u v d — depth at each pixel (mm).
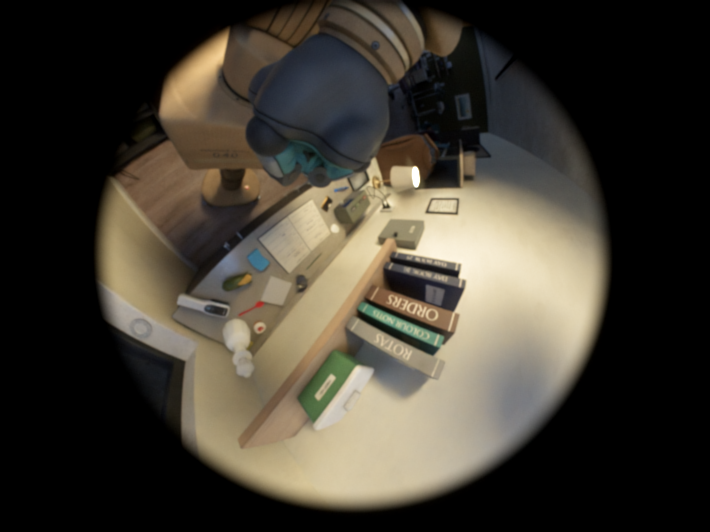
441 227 742
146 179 444
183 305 329
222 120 150
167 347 256
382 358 403
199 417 147
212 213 925
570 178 434
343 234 1030
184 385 218
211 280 448
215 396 243
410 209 1016
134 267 265
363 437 233
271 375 464
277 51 91
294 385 247
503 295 356
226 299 503
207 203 802
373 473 148
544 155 714
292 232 713
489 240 535
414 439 194
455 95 2762
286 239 694
